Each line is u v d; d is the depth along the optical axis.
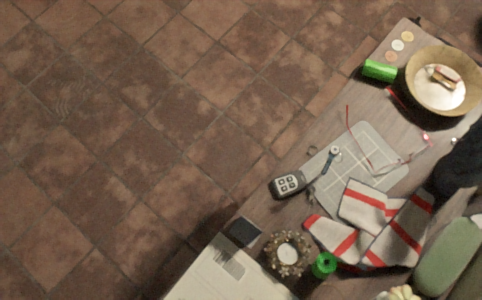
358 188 1.079
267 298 0.990
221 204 1.873
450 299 0.960
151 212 1.868
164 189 1.903
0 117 2.048
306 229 1.046
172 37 2.189
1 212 1.881
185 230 1.835
